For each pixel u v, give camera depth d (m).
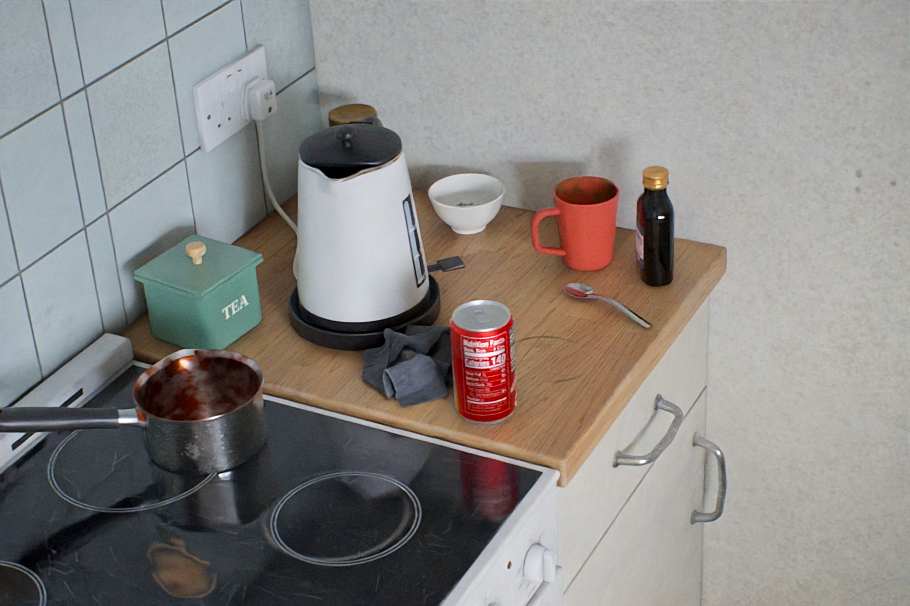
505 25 2.082
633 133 2.069
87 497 1.709
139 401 1.748
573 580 1.874
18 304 1.803
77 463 1.762
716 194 2.054
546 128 2.126
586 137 2.104
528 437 1.748
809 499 2.210
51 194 1.817
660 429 2.050
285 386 1.859
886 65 1.870
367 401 1.824
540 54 2.078
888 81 1.878
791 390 2.141
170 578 1.589
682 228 2.101
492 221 2.172
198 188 2.063
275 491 1.700
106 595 1.574
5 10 1.697
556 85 2.088
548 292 2.006
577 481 1.819
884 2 1.836
